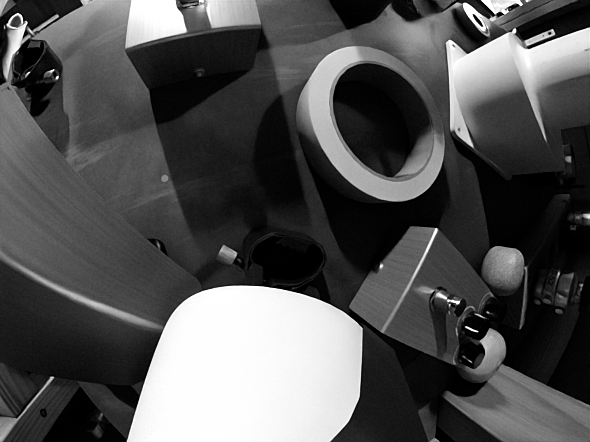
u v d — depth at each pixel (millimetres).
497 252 169
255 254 129
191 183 117
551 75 79
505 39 99
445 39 169
